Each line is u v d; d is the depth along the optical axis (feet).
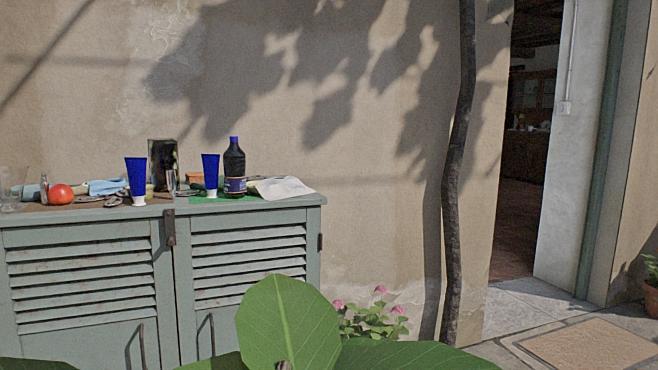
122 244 3.115
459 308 5.976
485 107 5.838
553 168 8.897
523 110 23.556
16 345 2.936
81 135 4.028
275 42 4.567
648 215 7.883
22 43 3.695
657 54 7.081
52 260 2.963
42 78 3.810
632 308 7.908
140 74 4.123
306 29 4.668
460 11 5.207
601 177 7.742
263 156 4.768
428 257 5.970
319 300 0.604
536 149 22.186
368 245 5.542
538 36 20.607
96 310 3.111
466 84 5.319
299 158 4.937
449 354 0.461
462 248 6.184
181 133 4.382
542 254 9.299
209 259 3.390
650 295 7.497
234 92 4.507
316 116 4.915
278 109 4.727
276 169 4.856
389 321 5.930
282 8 4.523
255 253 3.537
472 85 5.318
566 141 8.558
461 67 5.359
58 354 3.077
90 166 4.112
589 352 6.372
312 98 4.854
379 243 5.602
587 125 8.086
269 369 0.489
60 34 3.796
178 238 3.237
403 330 5.153
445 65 5.453
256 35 4.476
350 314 5.650
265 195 3.530
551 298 8.373
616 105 7.501
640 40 7.010
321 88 4.871
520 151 23.229
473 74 5.293
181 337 3.400
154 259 3.198
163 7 4.082
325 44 4.786
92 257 3.060
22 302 2.928
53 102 3.882
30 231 2.836
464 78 5.332
